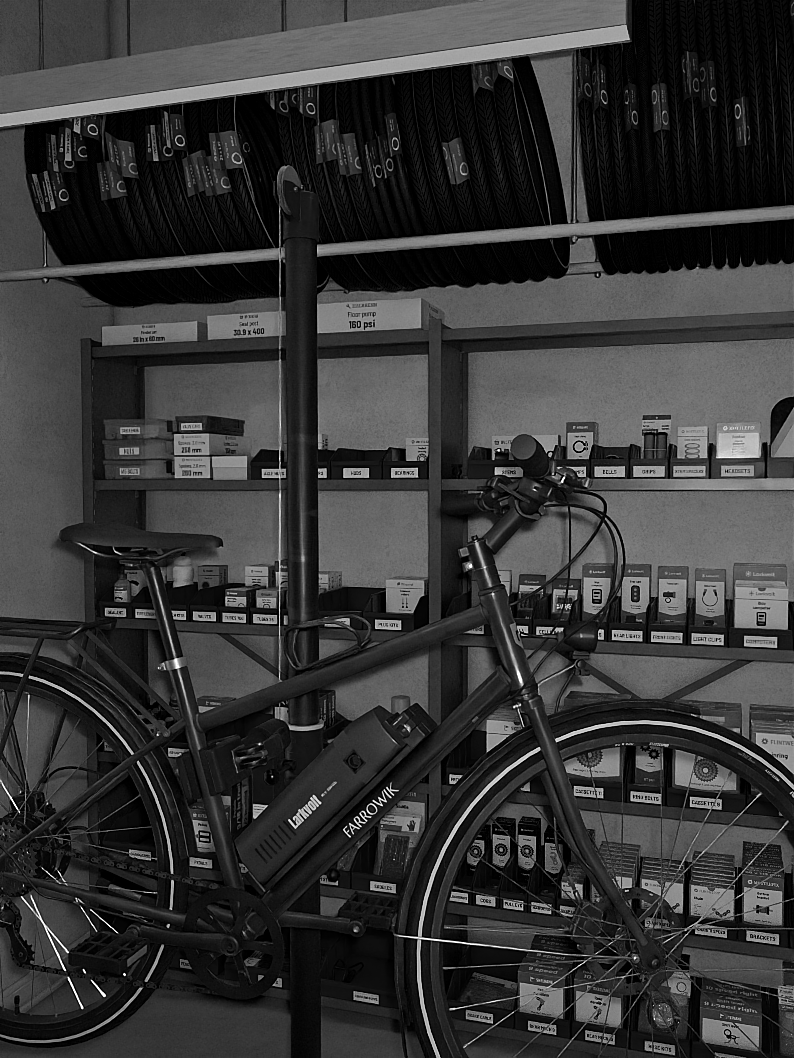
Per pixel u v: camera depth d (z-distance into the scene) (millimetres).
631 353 3136
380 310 3046
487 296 3272
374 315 3053
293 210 1967
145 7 3623
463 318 3301
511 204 2477
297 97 2465
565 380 3204
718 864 2970
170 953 1713
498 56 1933
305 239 2004
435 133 2477
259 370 3542
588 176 2392
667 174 2334
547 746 1449
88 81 2146
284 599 3242
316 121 2557
